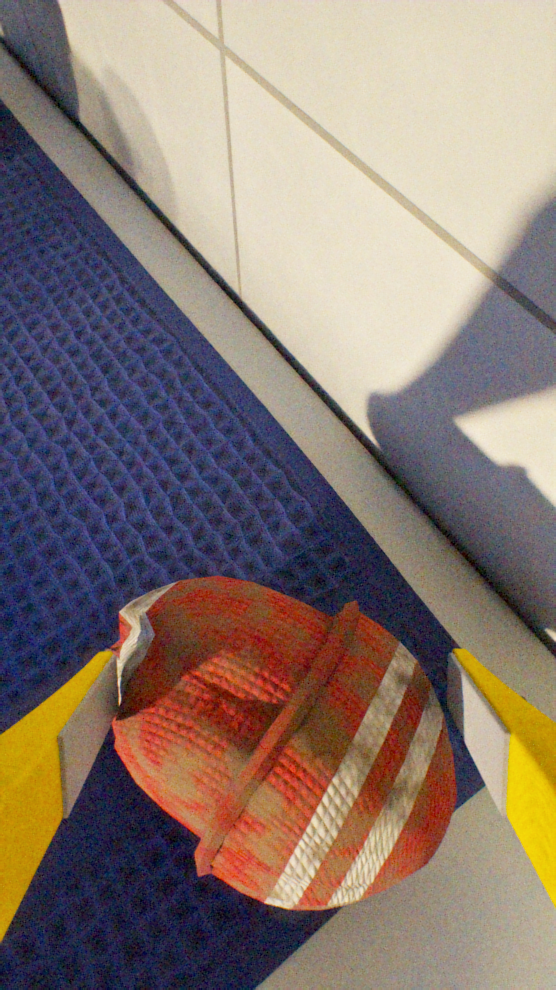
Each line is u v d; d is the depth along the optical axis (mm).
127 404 250
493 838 181
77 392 253
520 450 171
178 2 200
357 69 149
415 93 138
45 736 119
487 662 204
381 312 193
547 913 173
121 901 172
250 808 135
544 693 199
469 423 184
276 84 179
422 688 156
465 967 167
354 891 142
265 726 145
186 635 154
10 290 280
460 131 133
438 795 146
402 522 228
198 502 229
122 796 184
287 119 183
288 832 134
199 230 281
